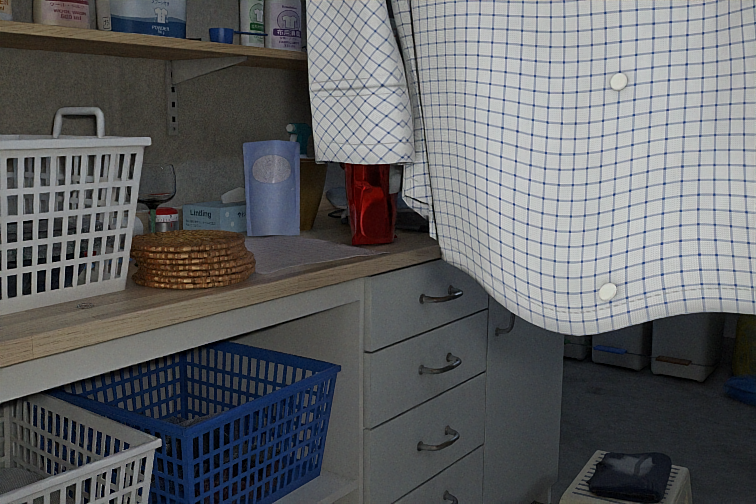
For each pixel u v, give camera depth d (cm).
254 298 121.5
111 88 164.5
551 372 221.0
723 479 250.9
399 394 159.4
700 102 45.6
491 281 51.9
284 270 133.7
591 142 48.0
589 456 268.2
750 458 266.8
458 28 51.4
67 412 130.5
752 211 43.2
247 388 165.7
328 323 153.6
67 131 157.4
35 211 102.6
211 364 174.6
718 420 301.2
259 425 136.4
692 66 46.0
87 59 159.3
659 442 280.2
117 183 112.4
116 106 165.9
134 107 169.6
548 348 217.6
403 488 164.1
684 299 46.2
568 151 48.9
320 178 179.6
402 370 159.4
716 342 356.2
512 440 204.7
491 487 197.5
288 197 172.0
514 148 50.0
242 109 195.0
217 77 187.5
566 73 49.2
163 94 175.4
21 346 91.3
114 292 115.6
